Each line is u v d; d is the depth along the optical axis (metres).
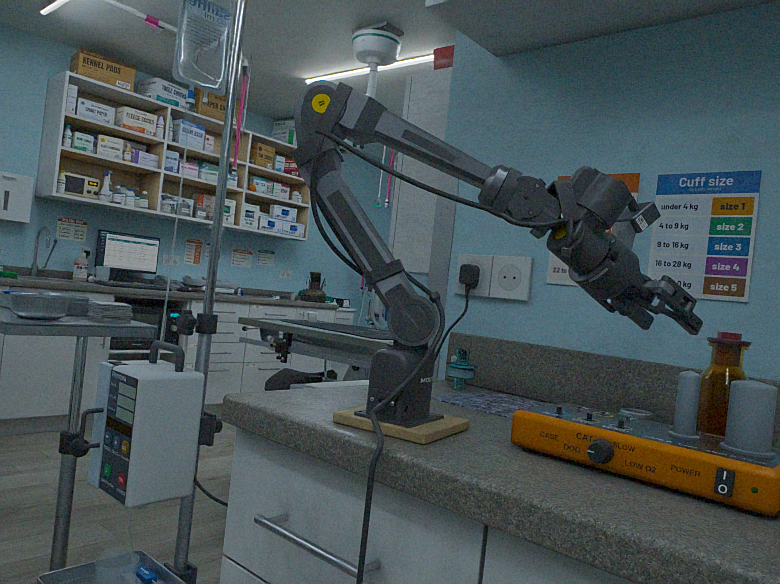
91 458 1.039
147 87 4.351
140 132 4.274
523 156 1.179
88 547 2.265
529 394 1.113
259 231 5.063
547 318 1.121
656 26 1.028
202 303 4.362
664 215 0.994
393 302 0.723
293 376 3.407
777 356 0.878
